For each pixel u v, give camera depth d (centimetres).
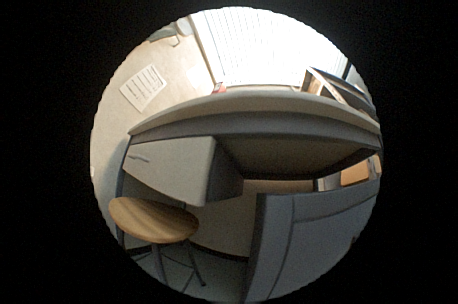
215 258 42.5
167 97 49.0
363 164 17.9
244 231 52.5
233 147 29.9
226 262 39.5
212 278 21.5
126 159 21.0
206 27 49.3
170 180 13.0
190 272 21.8
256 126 13.6
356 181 21.1
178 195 11.8
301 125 12.2
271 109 14.4
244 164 46.7
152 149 17.5
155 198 43.3
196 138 15.3
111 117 14.5
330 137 10.5
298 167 43.1
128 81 16.5
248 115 14.8
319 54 58.2
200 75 80.8
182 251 40.0
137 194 30.9
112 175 17.2
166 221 16.8
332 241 5.5
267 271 6.4
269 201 11.2
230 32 65.9
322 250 5.5
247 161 41.7
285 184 60.2
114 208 6.7
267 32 58.4
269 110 14.5
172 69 43.6
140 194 32.9
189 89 70.2
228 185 24.8
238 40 80.9
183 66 53.0
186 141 15.5
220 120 15.5
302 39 48.3
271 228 9.6
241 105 14.5
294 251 7.2
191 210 64.5
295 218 9.4
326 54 49.2
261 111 14.7
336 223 6.7
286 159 34.6
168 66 38.7
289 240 8.4
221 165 19.4
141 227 8.7
